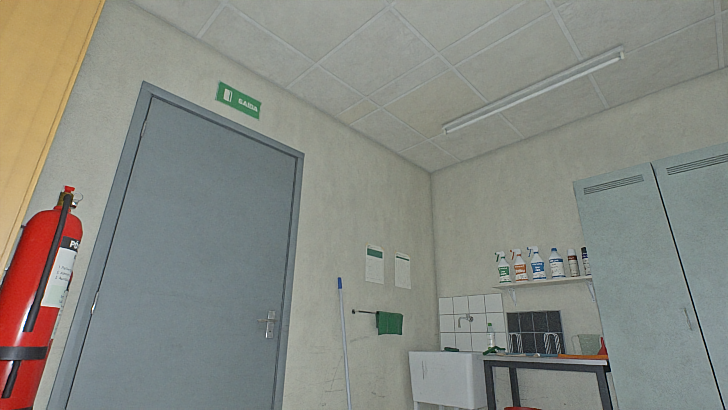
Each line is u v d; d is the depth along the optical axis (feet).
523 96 8.301
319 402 7.117
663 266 6.073
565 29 6.672
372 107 9.000
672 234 6.251
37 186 4.805
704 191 5.961
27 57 2.623
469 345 9.748
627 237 6.538
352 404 7.683
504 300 9.437
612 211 6.814
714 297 5.547
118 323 5.092
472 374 7.900
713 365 5.363
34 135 2.546
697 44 6.955
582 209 7.189
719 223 5.730
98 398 4.747
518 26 6.641
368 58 7.456
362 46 7.157
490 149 10.817
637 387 5.895
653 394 5.738
